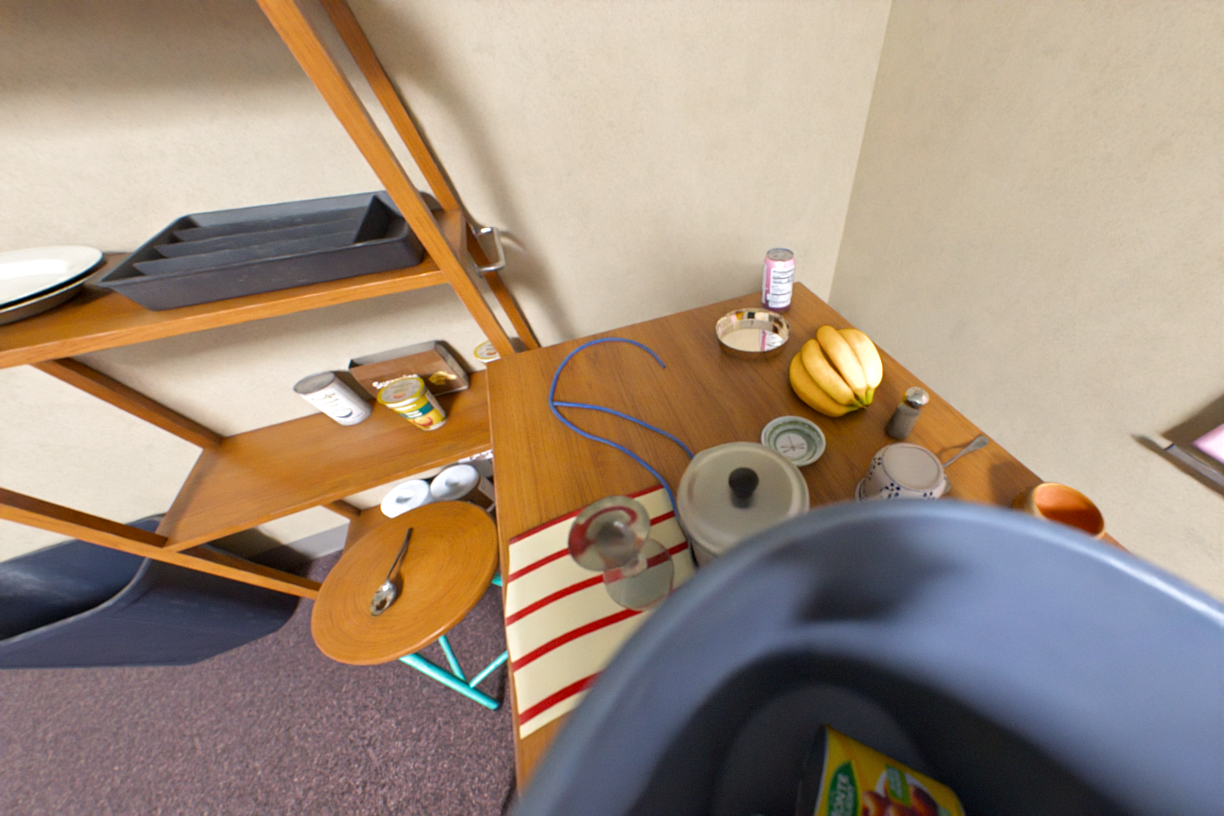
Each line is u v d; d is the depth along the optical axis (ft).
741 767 0.978
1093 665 0.573
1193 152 1.720
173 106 1.708
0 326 1.496
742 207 3.274
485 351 2.859
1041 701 0.677
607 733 0.363
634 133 2.551
